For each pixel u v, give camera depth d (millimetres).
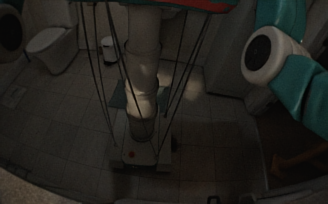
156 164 887
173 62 1842
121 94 1407
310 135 1493
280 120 1561
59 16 1197
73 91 1329
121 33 1598
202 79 1740
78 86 1378
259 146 1298
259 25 200
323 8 612
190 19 1429
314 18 707
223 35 1302
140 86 534
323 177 561
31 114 1071
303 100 117
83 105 1260
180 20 1447
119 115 1127
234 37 1067
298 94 121
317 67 108
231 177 1079
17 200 138
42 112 1115
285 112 1666
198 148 1207
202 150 1201
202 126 1347
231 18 1139
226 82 1448
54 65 1304
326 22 609
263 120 1514
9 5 118
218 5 248
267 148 1294
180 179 1026
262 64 172
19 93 1157
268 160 1211
